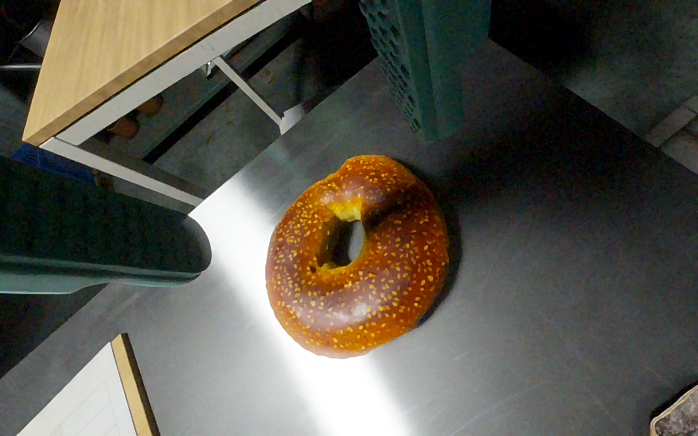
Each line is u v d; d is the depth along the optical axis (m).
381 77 0.200
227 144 1.461
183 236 0.081
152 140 1.450
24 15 1.188
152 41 0.293
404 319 0.124
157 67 0.306
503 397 0.123
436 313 0.142
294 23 1.404
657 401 0.107
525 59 1.092
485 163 0.158
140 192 1.568
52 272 0.051
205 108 1.615
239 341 0.171
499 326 0.132
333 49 1.437
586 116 0.149
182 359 0.180
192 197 0.529
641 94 0.921
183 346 0.182
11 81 1.265
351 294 0.129
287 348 0.161
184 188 0.511
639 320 0.117
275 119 1.166
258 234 0.191
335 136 0.196
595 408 0.112
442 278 0.131
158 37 0.292
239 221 0.199
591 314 0.122
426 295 0.126
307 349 0.136
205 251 0.087
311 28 1.544
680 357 0.109
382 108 0.191
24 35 1.004
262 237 0.189
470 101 0.173
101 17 0.363
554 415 0.116
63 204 0.055
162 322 0.194
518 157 0.153
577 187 0.140
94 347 0.206
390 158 0.161
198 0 0.290
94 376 0.192
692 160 0.795
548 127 0.153
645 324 0.115
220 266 0.193
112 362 0.191
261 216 0.195
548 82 0.161
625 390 0.111
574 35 1.060
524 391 0.122
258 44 1.419
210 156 1.474
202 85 1.460
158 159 1.607
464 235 0.150
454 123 0.066
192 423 0.164
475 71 0.178
